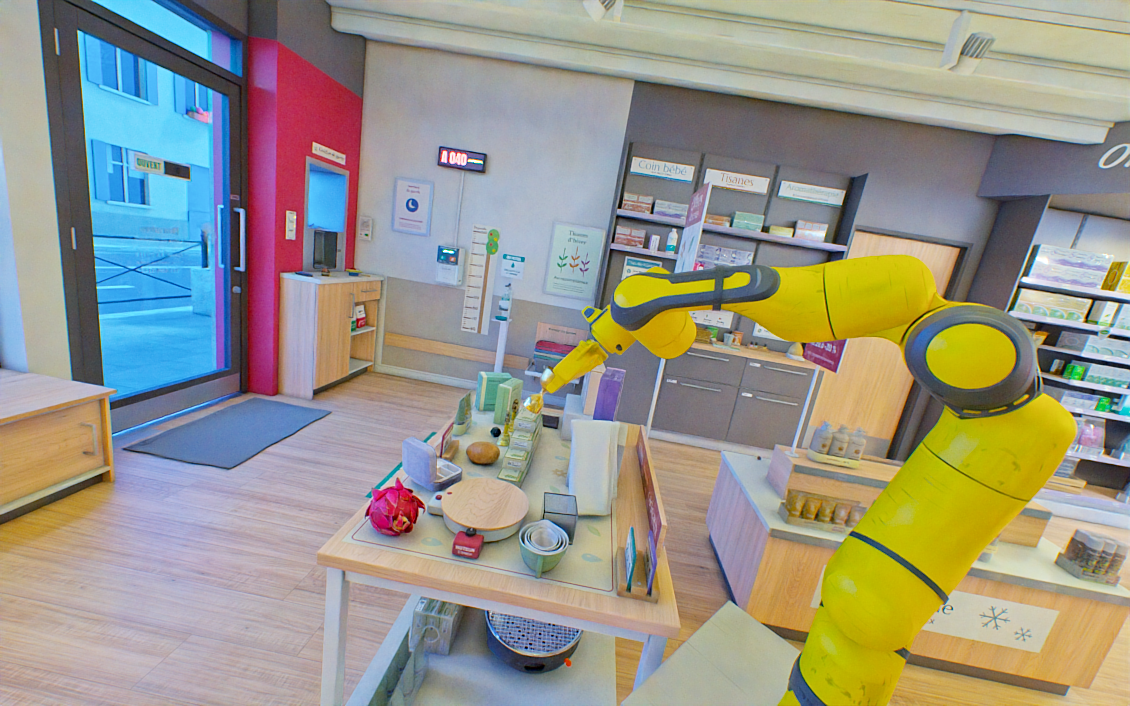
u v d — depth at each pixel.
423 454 0.997
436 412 3.454
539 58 3.092
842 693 0.578
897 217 3.528
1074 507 3.468
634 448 1.509
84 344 2.149
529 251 3.822
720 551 2.098
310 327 3.162
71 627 1.341
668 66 3.029
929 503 0.505
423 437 2.991
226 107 2.686
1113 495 3.635
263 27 2.703
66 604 1.410
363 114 3.694
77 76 1.936
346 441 2.758
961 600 1.641
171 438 2.448
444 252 3.723
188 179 2.526
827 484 1.839
